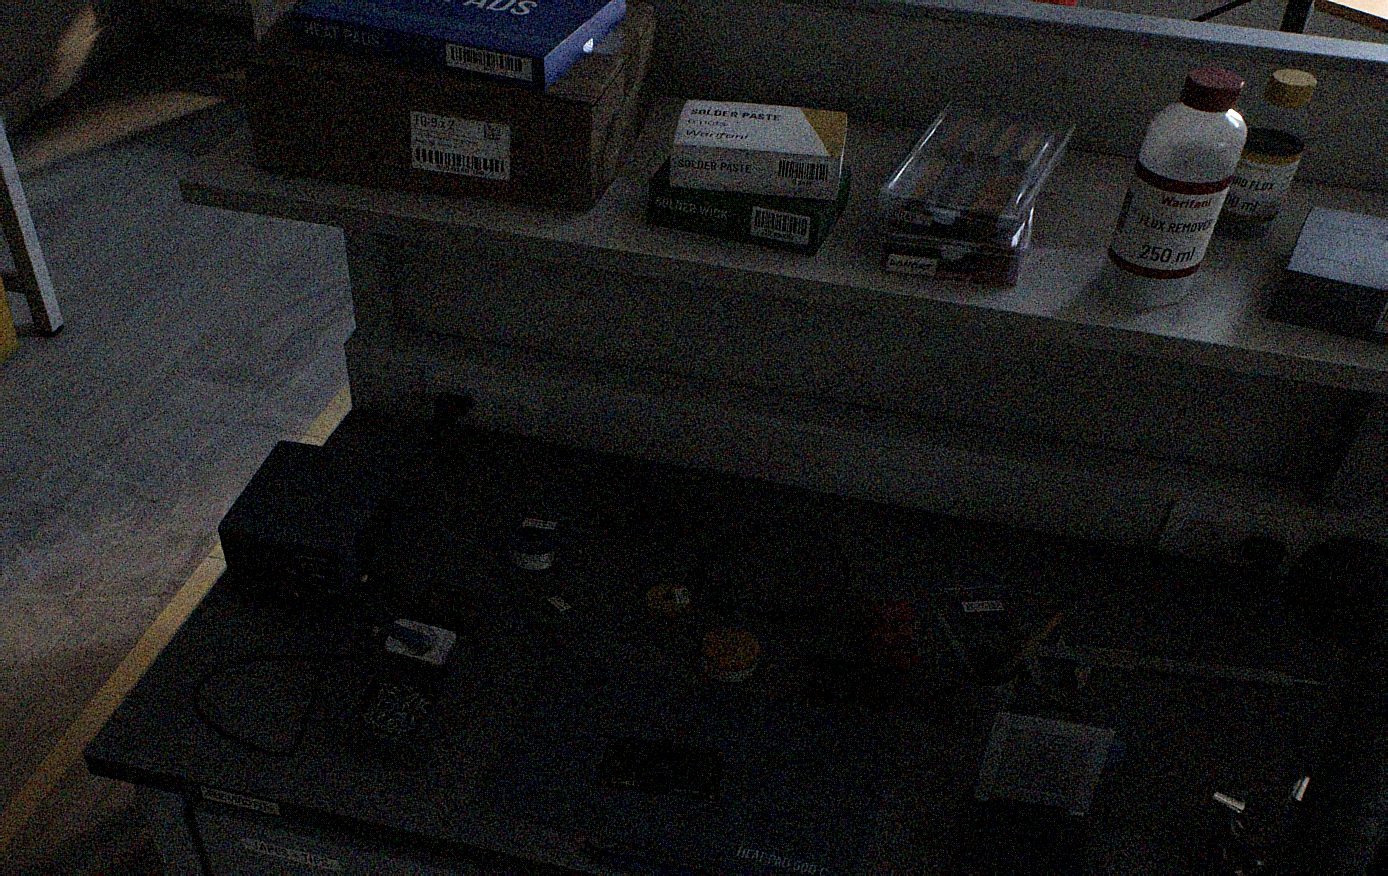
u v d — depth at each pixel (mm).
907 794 1273
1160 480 1447
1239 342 1063
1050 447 1481
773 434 1519
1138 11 2782
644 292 1499
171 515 2679
